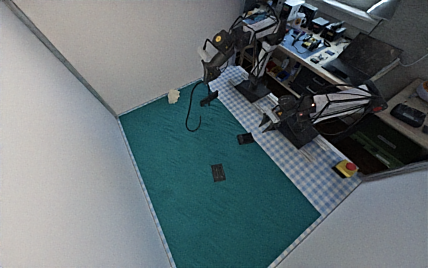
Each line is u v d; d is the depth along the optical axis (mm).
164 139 929
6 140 257
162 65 944
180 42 896
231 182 790
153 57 874
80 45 655
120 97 949
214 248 651
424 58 1216
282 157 856
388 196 552
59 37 602
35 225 232
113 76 830
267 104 1057
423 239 345
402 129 1047
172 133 950
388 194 562
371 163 1663
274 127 786
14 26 455
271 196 752
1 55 346
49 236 243
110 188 494
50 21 558
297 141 866
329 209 719
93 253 304
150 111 1044
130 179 700
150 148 900
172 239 670
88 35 645
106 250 341
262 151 876
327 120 1965
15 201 224
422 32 1169
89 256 292
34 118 342
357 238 473
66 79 607
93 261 295
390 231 419
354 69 1273
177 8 754
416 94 1120
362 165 1654
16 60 385
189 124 982
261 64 872
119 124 994
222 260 630
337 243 510
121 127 981
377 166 1645
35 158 292
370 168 1635
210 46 1036
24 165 264
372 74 1210
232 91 1128
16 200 225
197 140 921
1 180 221
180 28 835
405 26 1222
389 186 600
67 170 355
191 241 665
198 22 866
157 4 697
